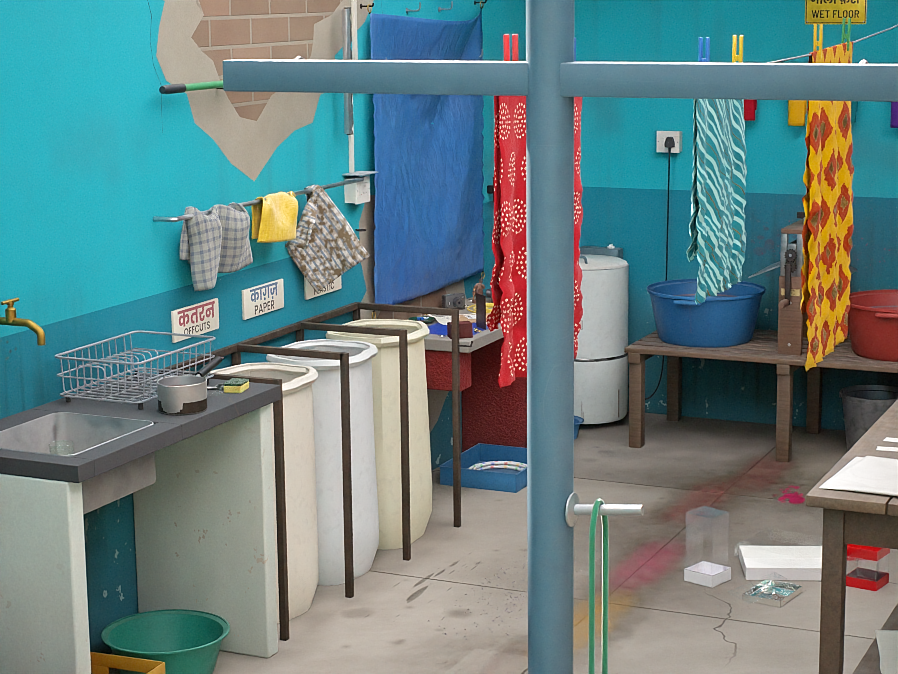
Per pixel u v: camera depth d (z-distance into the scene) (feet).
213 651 15.689
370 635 16.798
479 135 22.786
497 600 17.715
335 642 16.628
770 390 24.597
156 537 16.518
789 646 16.402
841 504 12.333
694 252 10.211
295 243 18.684
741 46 10.441
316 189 18.796
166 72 16.602
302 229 18.718
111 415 14.828
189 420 14.626
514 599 17.739
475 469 22.308
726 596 17.757
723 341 23.149
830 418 24.319
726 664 15.986
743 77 5.119
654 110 24.595
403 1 20.910
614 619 17.149
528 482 5.622
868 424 22.525
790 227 22.546
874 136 23.439
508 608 17.484
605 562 5.664
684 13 24.194
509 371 7.569
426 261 21.496
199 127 17.171
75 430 14.927
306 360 17.757
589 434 24.209
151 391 15.386
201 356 17.332
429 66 5.512
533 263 5.466
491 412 23.019
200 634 16.261
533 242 5.454
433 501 21.143
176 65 16.743
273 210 17.871
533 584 5.653
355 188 19.830
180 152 16.904
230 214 17.133
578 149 8.148
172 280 16.925
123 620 16.159
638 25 24.483
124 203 16.141
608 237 25.181
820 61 12.285
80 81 15.436
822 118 12.473
